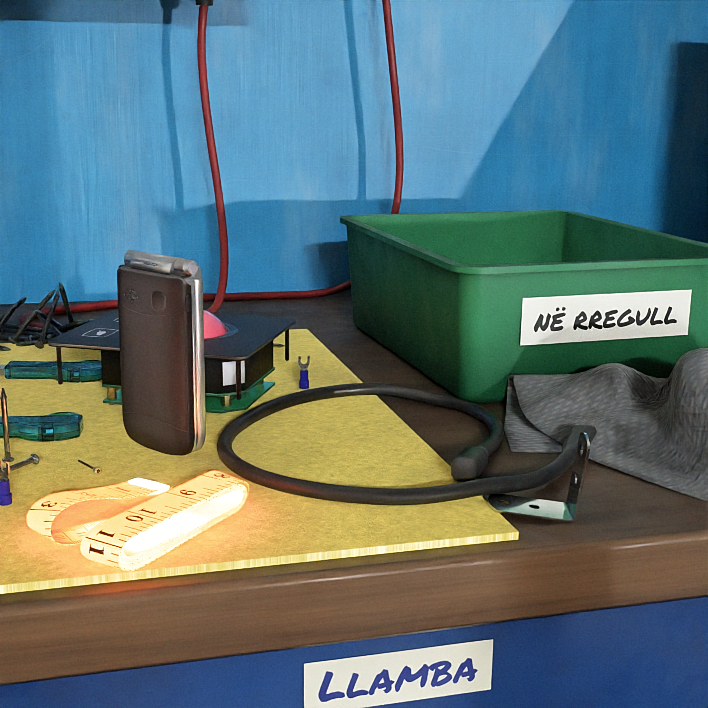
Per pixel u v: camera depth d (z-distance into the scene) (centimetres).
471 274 65.9
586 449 50.1
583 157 109.0
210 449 58.9
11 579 43.5
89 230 97.9
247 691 48.1
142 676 46.6
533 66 105.2
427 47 102.0
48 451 58.3
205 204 100.1
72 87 94.5
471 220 91.5
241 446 59.5
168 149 98.0
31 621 42.4
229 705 48.1
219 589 44.3
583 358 69.9
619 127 109.2
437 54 102.4
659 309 70.3
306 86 99.9
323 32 99.1
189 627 44.2
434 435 63.0
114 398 66.2
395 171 104.1
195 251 100.9
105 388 70.0
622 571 49.3
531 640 51.5
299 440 60.6
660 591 50.1
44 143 95.0
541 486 55.3
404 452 58.9
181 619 44.0
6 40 92.2
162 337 55.6
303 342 82.9
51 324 82.0
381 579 46.0
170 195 99.0
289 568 45.7
